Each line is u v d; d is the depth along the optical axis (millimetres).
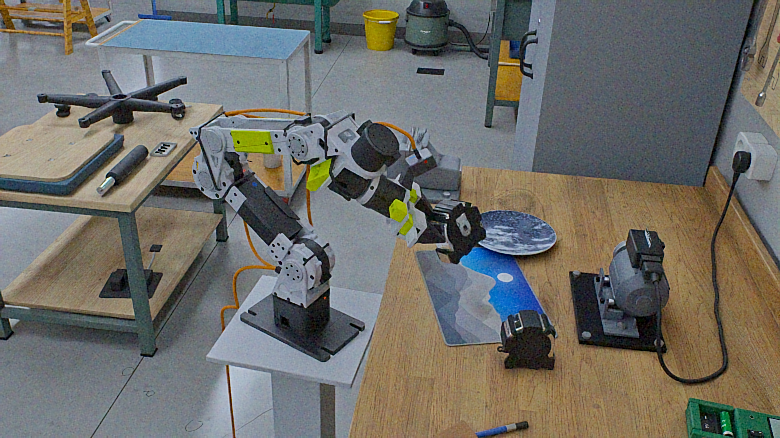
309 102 3698
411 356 1241
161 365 2521
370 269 3082
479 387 1181
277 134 1184
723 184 1723
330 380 1268
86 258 2821
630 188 1821
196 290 2908
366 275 3043
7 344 2587
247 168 1334
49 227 3283
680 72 1803
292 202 3566
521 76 4727
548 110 1894
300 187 3706
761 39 1596
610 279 1361
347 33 6113
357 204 3572
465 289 1414
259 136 1199
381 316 1334
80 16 5519
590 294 1400
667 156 1913
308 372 1282
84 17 5903
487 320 1331
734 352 1281
